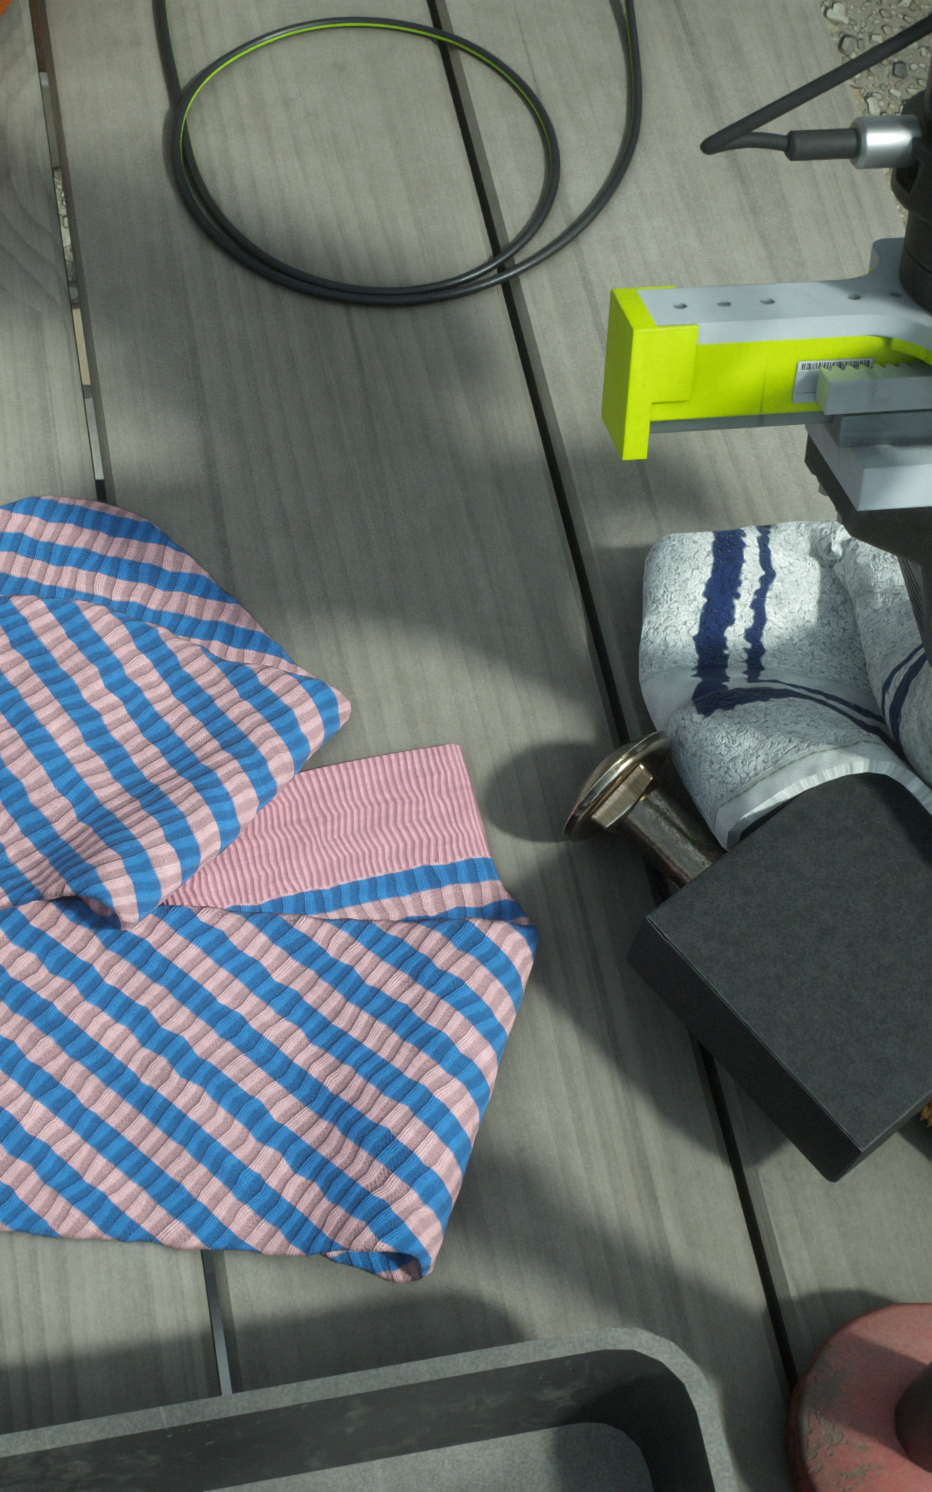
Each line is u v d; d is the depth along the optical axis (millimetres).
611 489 710
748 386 492
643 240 763
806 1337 577
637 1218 592
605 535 701
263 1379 567
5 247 750
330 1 815
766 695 628
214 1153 589
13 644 664
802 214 771
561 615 686
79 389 724
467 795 649
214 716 650
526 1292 581
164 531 696
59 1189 585
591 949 630
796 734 605
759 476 715
